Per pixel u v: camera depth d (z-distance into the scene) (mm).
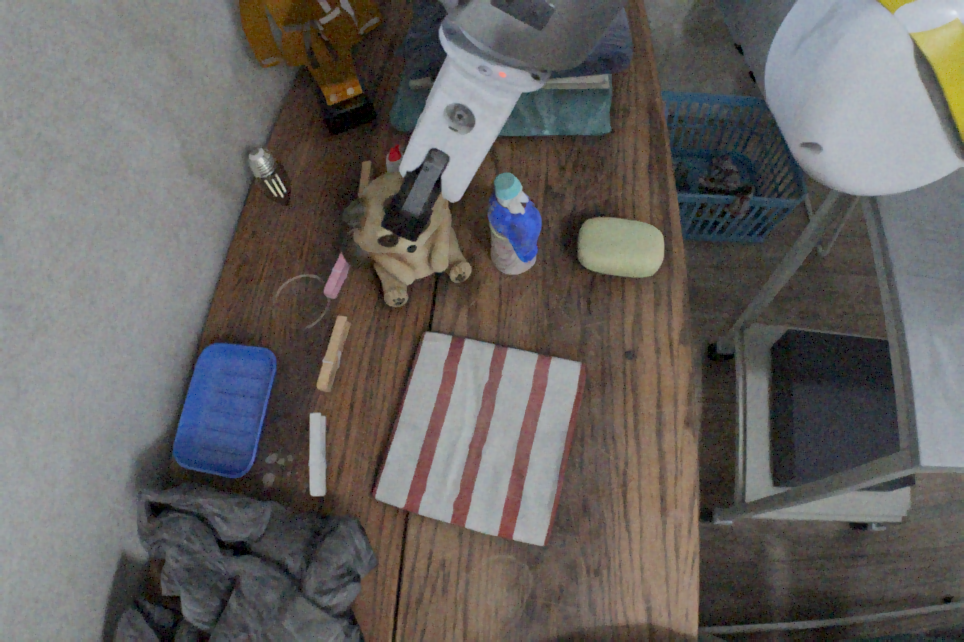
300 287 535
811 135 161
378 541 422
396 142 609
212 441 467
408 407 462
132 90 399
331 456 457
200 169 516
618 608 382
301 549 357
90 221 370
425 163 337
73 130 340
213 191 543
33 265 315
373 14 537
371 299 521
